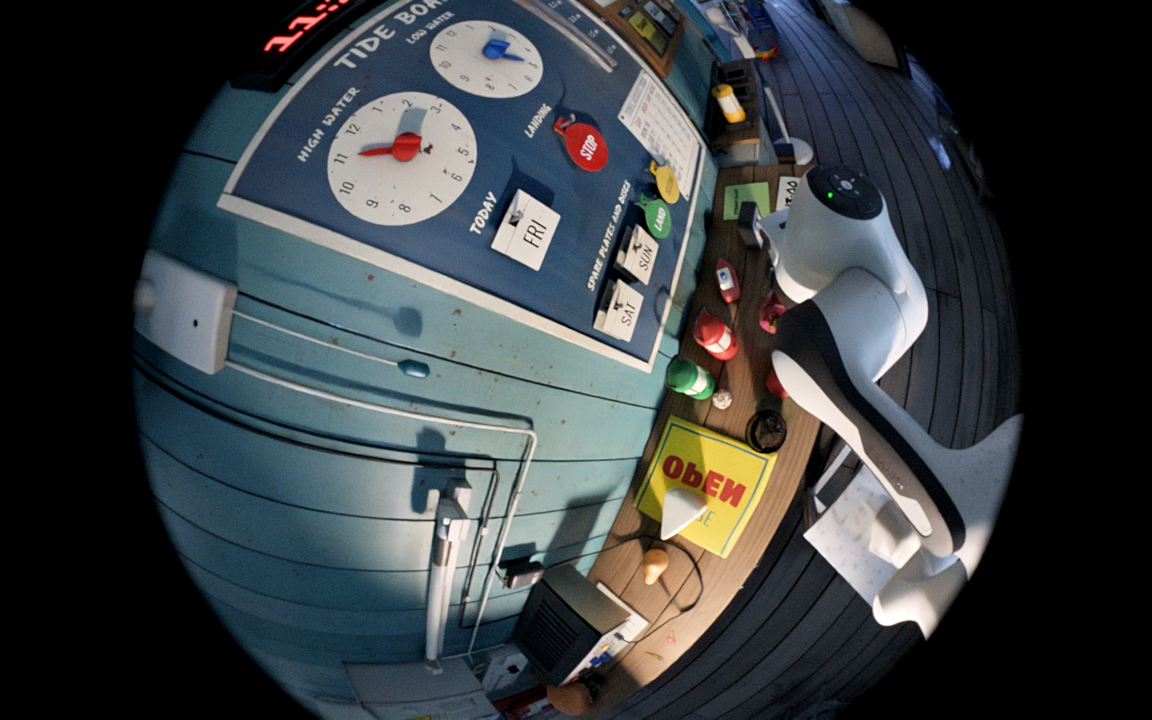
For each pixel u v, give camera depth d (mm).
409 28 139
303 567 198
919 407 583
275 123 92
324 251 217
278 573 155
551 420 498
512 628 556
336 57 98
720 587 460
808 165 523
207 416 109
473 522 423
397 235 262
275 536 173
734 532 496
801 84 1111
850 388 124
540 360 456
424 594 363
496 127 297
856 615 392
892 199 718
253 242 143
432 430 355
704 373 609
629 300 491
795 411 490
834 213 124
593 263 467
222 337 120
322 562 228
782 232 258
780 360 187
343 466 268
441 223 293
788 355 174
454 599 411
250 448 165
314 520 230
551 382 480
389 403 308
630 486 731
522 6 214
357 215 221
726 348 595
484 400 403
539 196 371
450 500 350
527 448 474
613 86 399
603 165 401
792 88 1193
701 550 534
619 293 471
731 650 774
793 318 171
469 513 415
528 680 742
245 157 80
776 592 813
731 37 1743
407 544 339
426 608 367
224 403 136
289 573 173
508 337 409
